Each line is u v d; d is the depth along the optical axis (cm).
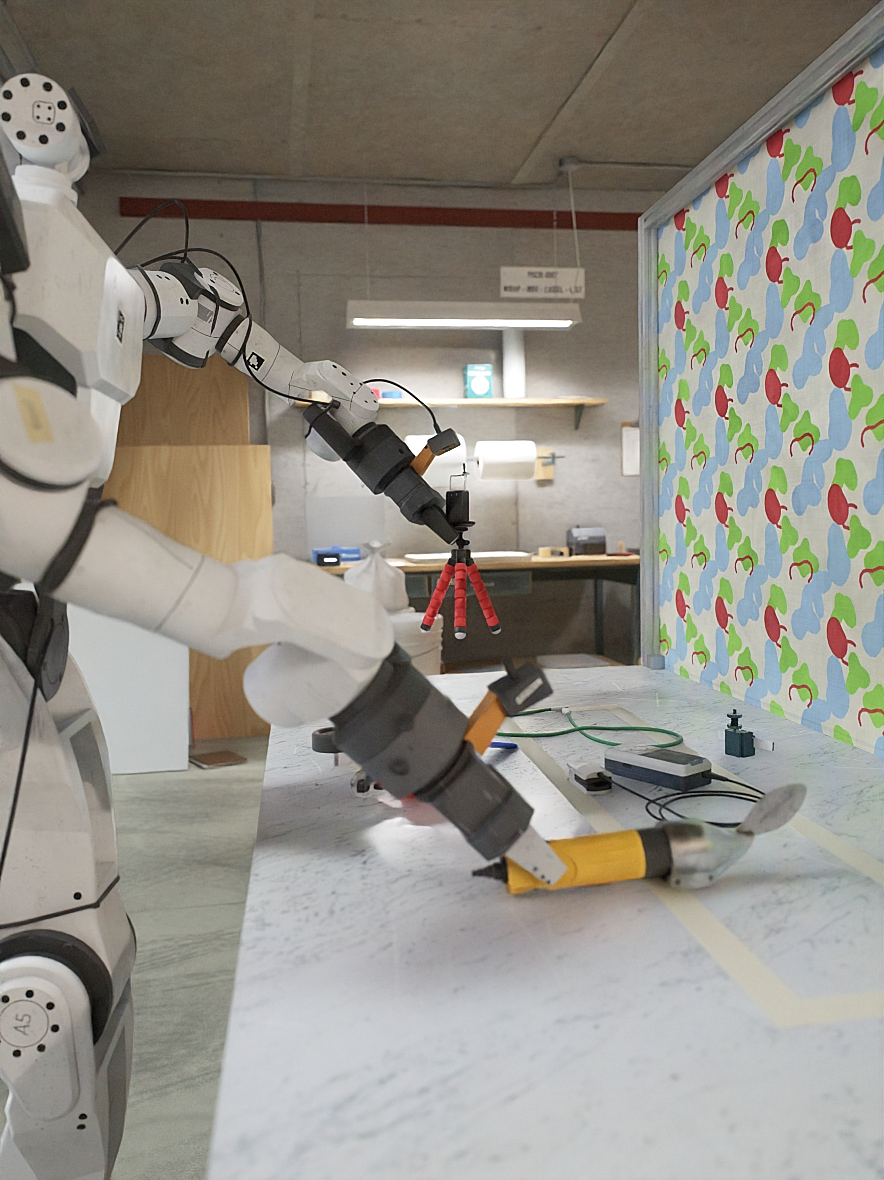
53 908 95.3
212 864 309.1
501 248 548.8
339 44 380.3
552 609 568.6
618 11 360.7
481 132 469.9
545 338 556.5
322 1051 57.3
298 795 110.4
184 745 430.7
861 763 118.7
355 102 433.0
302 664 72.6
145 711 434.8
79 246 85.5
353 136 471.2
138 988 228.2
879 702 121.5
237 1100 52.7
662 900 78.2
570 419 562.4
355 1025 60.1
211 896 282.7
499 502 558.8
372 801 107.4
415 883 83.1
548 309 506.8
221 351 145.5
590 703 159.8
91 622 449.2
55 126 89.8
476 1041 58.0
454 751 75.5
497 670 520.7
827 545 132.1
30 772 91.5
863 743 125.3
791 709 143.4
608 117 456.0
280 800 108.6
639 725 142.4
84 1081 93.0
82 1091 93.0
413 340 544.0
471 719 78.7
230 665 495.7
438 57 392.8
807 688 138.7
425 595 479.4
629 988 64.0
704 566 172.5
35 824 94.2
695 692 167.4
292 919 76.2
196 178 518.8
